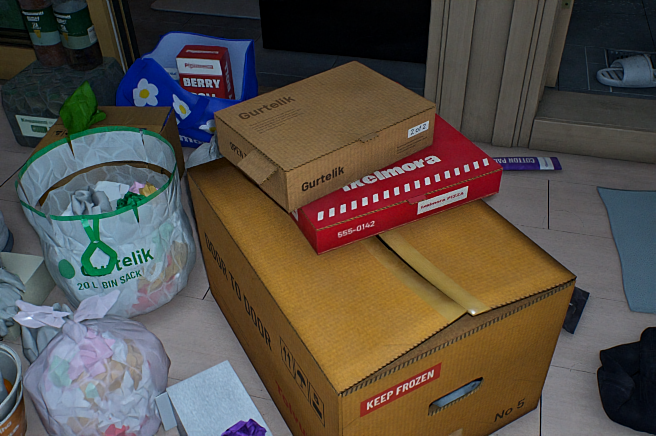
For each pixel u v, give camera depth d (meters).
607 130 1.529
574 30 2.184
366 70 1.063
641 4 2.339
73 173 1.324
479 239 0.910
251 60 1.564
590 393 1.056
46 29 1.605
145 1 2.467
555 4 1.388
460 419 0.917
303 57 2.054
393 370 0.755
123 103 1.598
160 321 1.202
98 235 1.027
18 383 0.941
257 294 0.908
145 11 2.389
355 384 0.728
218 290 1.172
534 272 0.852
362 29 1.977
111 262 1.044
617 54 2.058
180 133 1.612
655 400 0.984
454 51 1.503
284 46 2.084
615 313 1.189
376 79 1.037
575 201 1.448
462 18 1.450
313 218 0.882
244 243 0.918
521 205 1.442
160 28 2.263
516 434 1.002
